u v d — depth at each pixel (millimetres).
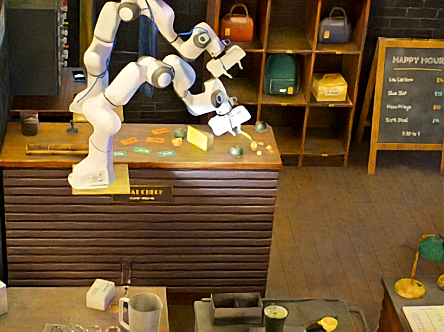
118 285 5248
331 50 6386
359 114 7104
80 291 3939
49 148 4915
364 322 3982
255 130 5242
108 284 3888
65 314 3804
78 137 5047
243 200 5038
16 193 4892
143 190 4948
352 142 7184
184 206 5023
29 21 5148
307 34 6534
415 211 6382
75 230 5041
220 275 5261
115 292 3948
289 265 5755
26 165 4812
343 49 6414
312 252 5889
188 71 4618
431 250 3817
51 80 5326
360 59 6419
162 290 3980
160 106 6923
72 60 6687
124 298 3633
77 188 4576
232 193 5011
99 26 5040
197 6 6579
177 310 5314
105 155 4565
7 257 5077
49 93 5364
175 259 5182
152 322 3583
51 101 5486
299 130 6777
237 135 5178
